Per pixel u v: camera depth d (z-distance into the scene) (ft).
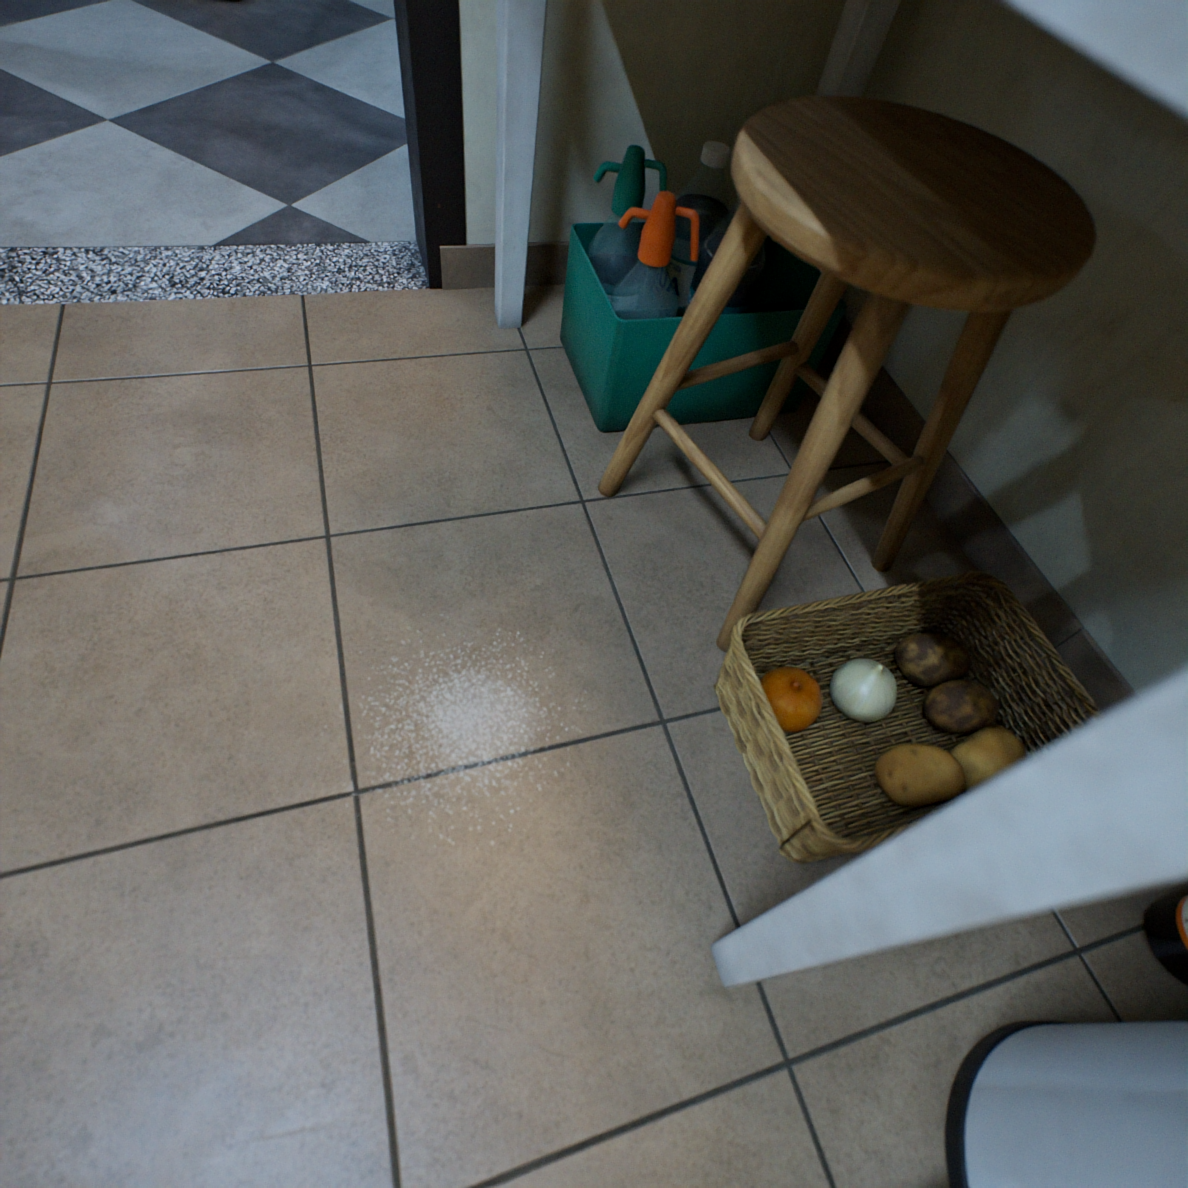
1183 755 0.675
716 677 2.630
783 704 2.373
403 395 3.268
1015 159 1.970
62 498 2.689
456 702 2.431
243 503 2.791
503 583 2.741
